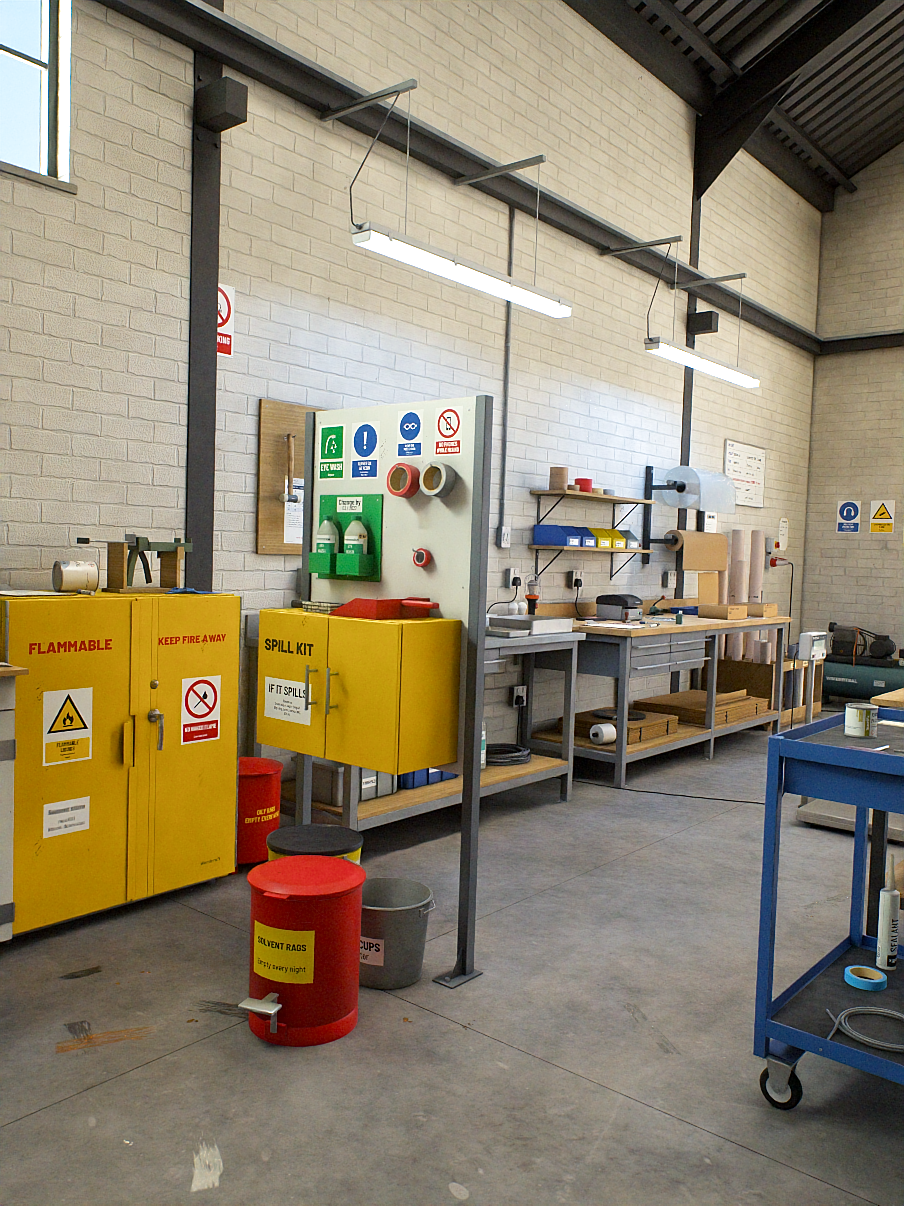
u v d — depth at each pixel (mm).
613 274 6501
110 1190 1980
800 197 8879
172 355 3955
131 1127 2194
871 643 8705
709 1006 2877
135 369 3832
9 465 3472
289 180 4363
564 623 5118
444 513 3048
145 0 3686
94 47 3626
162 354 3920
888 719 2803
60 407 3605
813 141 8359
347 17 4571
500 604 5753
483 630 2981
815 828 4839
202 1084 2376
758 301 8309
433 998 2870
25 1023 2646
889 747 2363
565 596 6283
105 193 3693
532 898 3727
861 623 9135
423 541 3105
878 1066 2155
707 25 6680
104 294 3713
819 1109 2356
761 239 8281
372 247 4025
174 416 3979
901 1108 2373
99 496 3745
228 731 3693
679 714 6682
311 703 3002
